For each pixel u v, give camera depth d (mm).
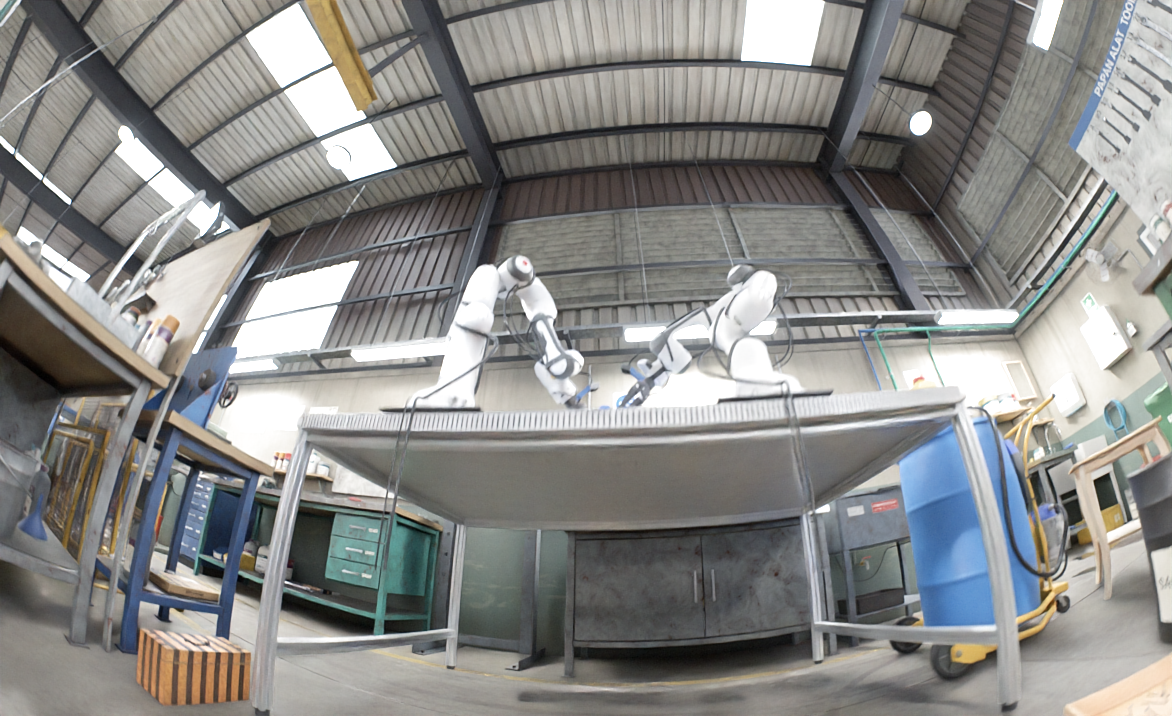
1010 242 2870
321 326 4659
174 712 350
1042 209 2275
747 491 1436
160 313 1061
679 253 4425
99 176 3561
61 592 448
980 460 684
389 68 3813
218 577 2377
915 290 3389
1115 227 1300
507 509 1732
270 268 5836
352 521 2226
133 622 511
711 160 5428
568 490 1382
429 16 3026
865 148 4767
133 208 4634
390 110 4412
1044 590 711
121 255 5300
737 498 1536
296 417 3594
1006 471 923
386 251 5285
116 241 5052
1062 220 2031
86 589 398
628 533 2037
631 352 3598
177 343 905
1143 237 1013
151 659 403
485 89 4164
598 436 883
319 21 1645
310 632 1661
